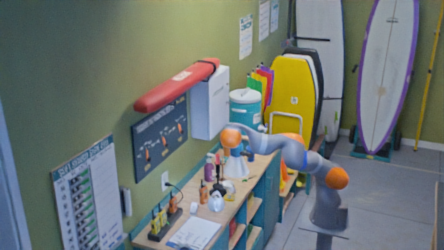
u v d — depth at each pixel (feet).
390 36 16.925
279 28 16.534
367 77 17.650
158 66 9.157
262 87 13.658
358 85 17.938
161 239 9.130
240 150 11.257
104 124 7.814
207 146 12.107
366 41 17.358
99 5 7.228
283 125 15.495
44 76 6.391
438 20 16.933
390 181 16.726
